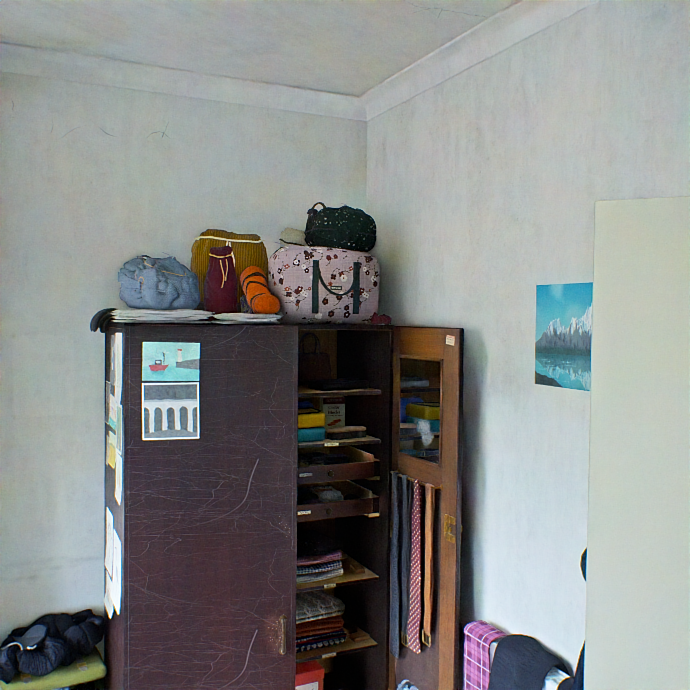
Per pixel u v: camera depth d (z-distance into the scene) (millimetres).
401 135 2972
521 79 2290
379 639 2834
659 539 925
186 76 2866
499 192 2392
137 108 2834
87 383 2789
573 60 2084
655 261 920
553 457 2162
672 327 913
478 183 2497
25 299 2690
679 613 917
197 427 2373
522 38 2276
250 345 2398
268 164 3062
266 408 2414
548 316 2152
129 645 2361
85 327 2780
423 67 2732
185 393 2364
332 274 2692
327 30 2426
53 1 2225
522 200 2287
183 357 2360
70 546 2783
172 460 2366
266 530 2426
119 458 2430
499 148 2392
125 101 2814
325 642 2796
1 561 2684
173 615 2383
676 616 919
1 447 2672
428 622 2493
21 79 2661
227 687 2420
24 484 2708
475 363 2515
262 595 2431
